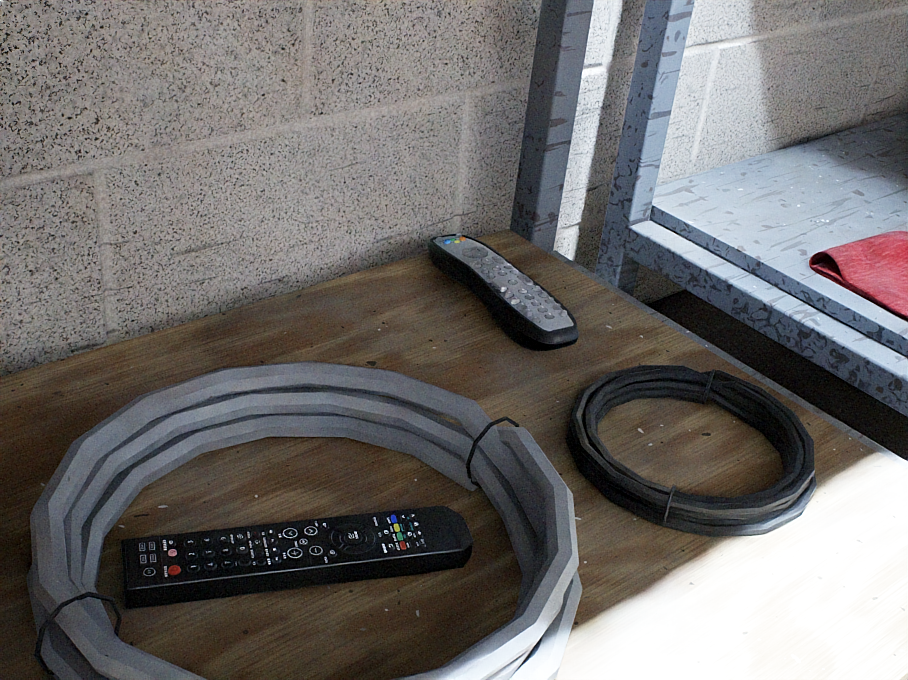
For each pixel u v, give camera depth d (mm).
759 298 1236
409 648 743
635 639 771
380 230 1210
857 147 1599
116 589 759
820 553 865
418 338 1060
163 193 1015
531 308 1059
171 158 1003
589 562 830
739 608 807
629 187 1332
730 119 1533
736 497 870
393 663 731
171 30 944
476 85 1199
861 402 1461
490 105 1227
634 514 881
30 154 916
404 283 1143
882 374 1146
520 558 807
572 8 1116
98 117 939
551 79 1155
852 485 941
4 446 869
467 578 803
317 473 881
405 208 1218
